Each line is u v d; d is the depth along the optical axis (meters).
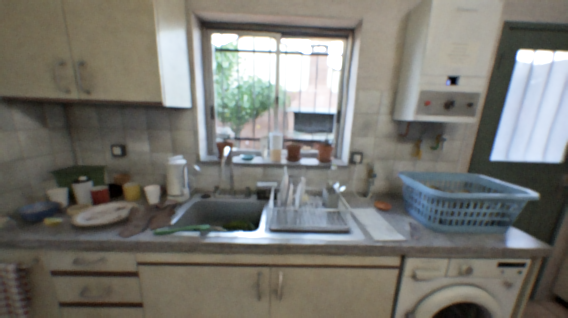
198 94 1.351
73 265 0.931
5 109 1.033
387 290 1.000
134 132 1.365
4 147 1.034
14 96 0.991
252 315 1.016
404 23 1.254
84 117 1.337
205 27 1.368
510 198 0.944
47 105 1.217
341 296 1.002
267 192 1.356
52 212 1.012
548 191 1.535
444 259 0.971
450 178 1.300
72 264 0.929
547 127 1.442
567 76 1.367
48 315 0.992
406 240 0.951
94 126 1.351
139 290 0.969
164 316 1.006
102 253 0.920
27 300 0.921
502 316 1.008
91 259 0.926
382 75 1.320
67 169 1.255
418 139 1.368
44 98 0.996
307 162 1.451
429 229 1.061
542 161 1.481
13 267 0.866
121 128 1.358
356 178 1.472
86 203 1.153
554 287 1.705
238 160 1.435
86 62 0.965
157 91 1.001
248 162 1.396
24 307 0.914
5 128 1.036
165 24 1.008
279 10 1.224
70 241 0.879
